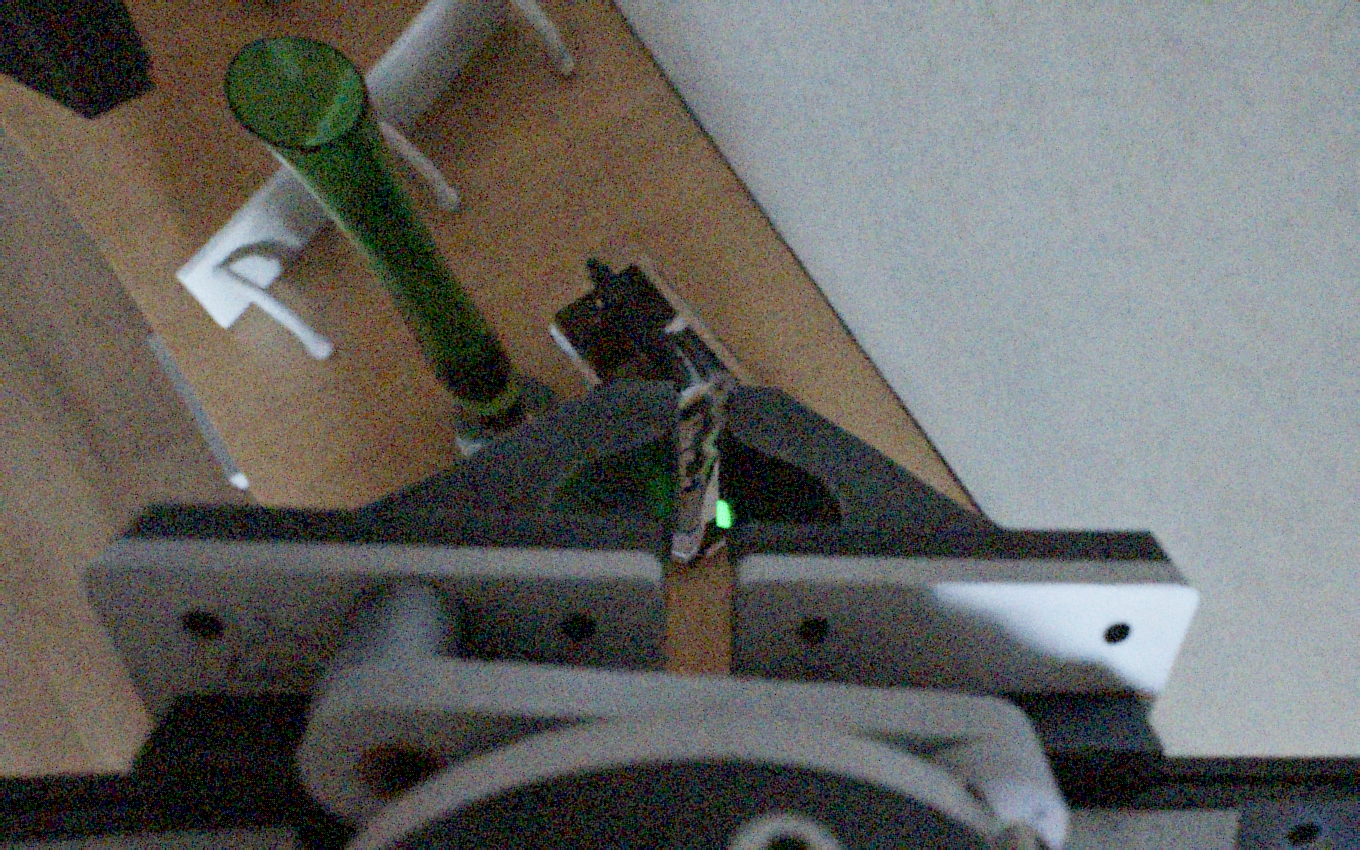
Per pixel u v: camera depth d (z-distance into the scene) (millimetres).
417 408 482
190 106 525
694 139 531
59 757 1283
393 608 74
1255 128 222
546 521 85
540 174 522
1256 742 368
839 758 60
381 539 81
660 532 88
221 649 80
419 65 503
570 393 487
